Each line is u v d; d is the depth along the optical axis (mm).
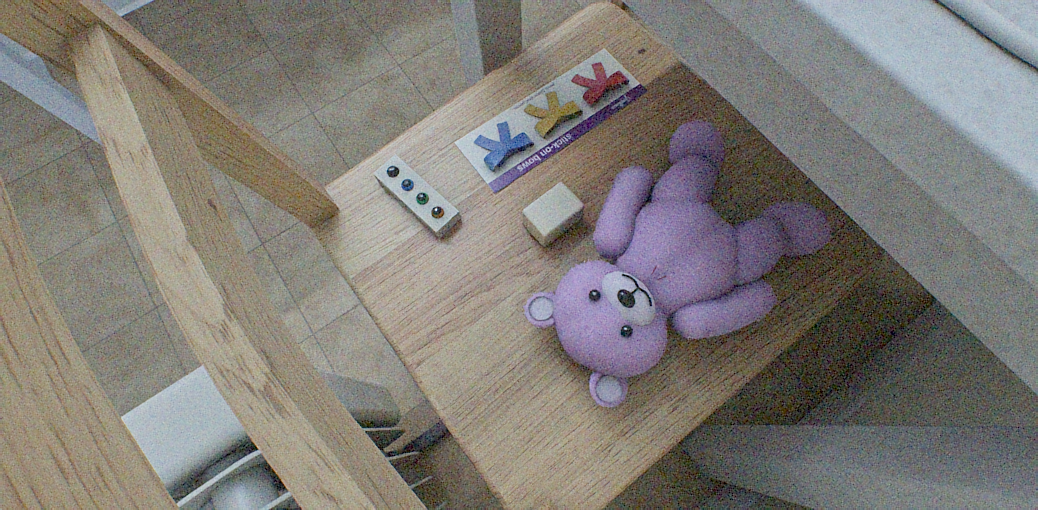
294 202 426
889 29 167
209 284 187
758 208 467
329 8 1169
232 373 175
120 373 873
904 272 912
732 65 270
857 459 383
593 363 365
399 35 1136
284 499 352
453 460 812
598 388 373
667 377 413
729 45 264
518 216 468
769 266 396
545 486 385
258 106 1072
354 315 902
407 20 1151
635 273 374
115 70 224
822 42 176
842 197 258
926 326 814
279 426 168
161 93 262
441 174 486
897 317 883
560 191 441
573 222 452
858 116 181
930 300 893
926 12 169
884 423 633
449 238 462
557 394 410
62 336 116
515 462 392
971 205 164
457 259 454
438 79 1089
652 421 401
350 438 191
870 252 449
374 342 884
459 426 402
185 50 1132
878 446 379
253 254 949
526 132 500
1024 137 151
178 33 1150
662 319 364
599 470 389
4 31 214
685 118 504
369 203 476
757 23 195
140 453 109
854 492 391
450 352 424
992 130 152
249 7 1175
